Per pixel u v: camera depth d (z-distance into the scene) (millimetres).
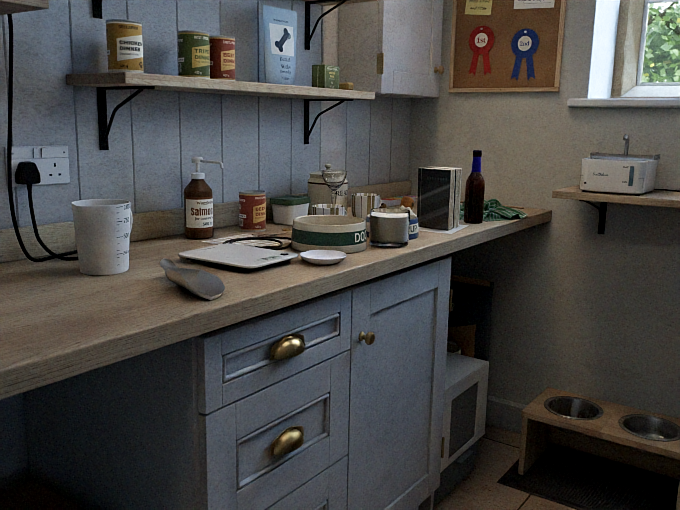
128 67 1453
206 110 1872
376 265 1538
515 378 2694
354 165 2496
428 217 2002
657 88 2566
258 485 1339
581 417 2417
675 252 2287
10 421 1517
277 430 1379
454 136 2690
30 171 1447
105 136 1604
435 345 1913
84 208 1299
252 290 1251
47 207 1523
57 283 1275
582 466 2443
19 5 1184
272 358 1320
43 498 1408
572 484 2319
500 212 2247
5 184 1438
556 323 2563
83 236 1328
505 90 2525
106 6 1579
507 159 2578
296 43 2143
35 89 1465
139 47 1465
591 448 2449
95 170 1611
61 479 1489
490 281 2580
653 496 2254
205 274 1275
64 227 1549
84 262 1344
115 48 1443
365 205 2118
